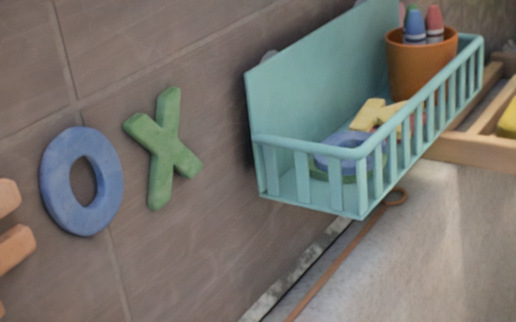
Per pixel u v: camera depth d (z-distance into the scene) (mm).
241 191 540
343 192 523
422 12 782
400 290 684
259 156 523
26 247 365
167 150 446
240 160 532
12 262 359
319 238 663
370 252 648
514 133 752
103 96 404
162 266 475
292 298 601
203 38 471
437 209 744
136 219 445
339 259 640
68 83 381
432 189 740
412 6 634
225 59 494
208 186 503
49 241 388
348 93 627
